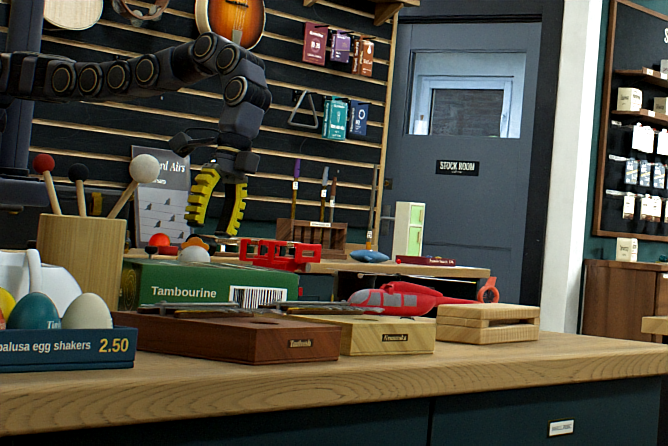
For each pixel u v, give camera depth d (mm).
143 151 4228
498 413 1653
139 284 1724
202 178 1880
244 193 1928
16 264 1466
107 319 1211
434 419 1544
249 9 4470
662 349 1953
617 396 1902
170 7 4317
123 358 1212
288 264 2318
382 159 5219
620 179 7122
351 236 5115
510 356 1638
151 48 4256
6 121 2289
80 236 1639
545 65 6902
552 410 1758
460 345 1743
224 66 1948
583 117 6830
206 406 1207
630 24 7171
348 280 2232
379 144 5229
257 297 1794
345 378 1365
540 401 1733
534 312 1912
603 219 6982
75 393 1088
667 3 7567
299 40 4842
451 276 4749
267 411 1276
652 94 7399
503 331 1823
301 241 4599
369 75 5039
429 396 1489
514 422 1683
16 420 1042
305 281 4137
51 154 3953
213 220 4522
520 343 1851
